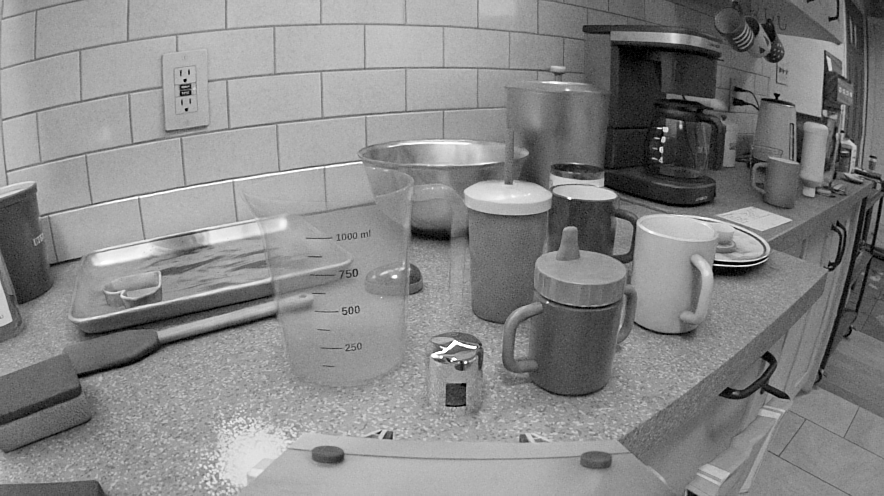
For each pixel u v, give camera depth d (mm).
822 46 2042
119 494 247
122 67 596
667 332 446
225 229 697
